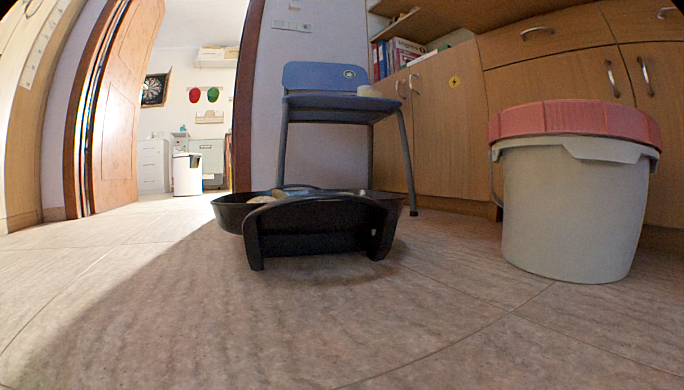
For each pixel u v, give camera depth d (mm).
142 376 116
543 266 289
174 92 2843
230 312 234
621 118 168
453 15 528
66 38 494
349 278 337
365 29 1231
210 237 558
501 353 155
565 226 258
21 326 97
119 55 877
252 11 942
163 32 2131
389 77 1092
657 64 172
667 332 87
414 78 945
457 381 133
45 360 80
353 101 797
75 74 624
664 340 81
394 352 176
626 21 179
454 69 753
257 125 1109
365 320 229
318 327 216
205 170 2891
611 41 254
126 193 1377
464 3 452
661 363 60
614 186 205
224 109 3218
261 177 1161
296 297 278
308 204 343
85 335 137
